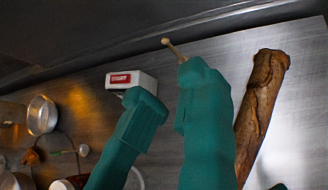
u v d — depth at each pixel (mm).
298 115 275
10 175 476
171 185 332
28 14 275
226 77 335
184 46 381
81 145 430
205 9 310
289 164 266
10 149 570
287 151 271
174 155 342
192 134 77
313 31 288
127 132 116
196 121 81
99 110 433
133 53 450
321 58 276
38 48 388
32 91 568
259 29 328
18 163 535
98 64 497
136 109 125
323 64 273
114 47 402
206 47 362
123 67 431
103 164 111
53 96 514
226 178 62
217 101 83
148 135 127
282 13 305
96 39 380
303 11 297
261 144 266
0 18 270
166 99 372
